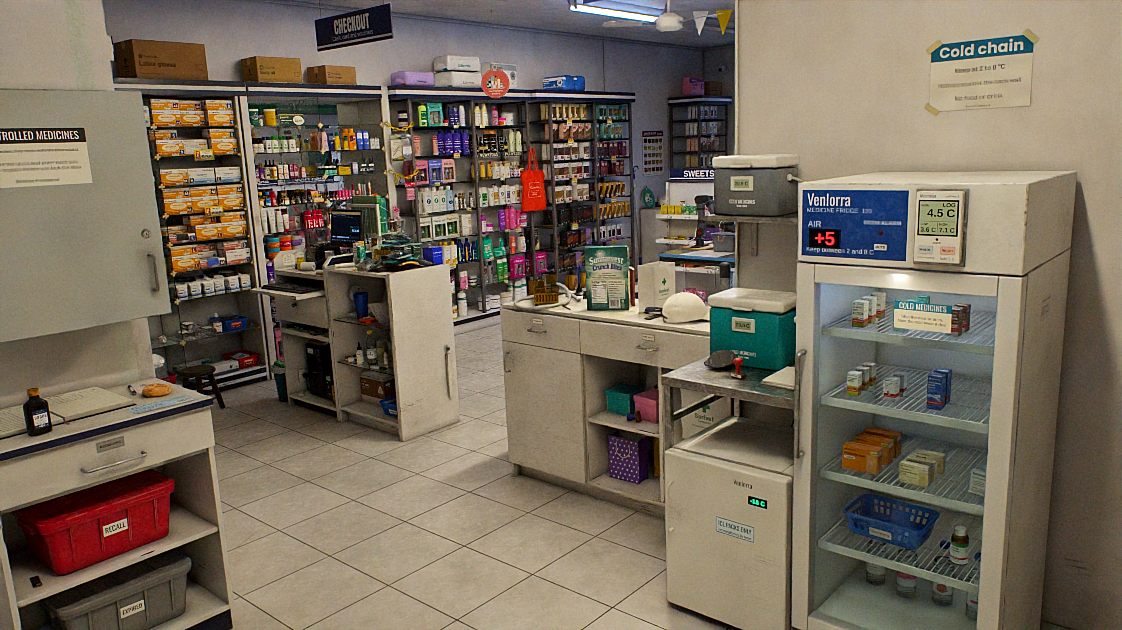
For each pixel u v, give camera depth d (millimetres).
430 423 5072
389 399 5184
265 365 6374
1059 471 2662
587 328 3798
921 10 2687
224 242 6083
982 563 2244
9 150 2428
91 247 2622
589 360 3898
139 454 2672
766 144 3120
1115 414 2532
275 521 3920
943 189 2137
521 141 8671
